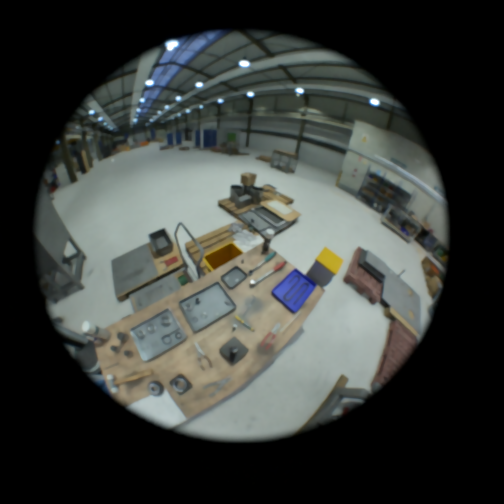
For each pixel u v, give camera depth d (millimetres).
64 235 1173
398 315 1211
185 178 5002
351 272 1969
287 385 903
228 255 1743
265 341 646
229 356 532
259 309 799
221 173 5676
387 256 2538
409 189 3415
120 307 1328
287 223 2884
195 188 4256
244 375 494
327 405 593
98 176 6216
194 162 7286
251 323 727
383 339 1094
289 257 2348
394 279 1784
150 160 8403
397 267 2238
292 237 2773
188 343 597
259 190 3438
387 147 3533
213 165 6780
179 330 641
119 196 3726
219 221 2969
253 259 1110
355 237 3021
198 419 562
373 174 4710
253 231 2580
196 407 329
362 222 3753
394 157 3469
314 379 917
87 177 6519
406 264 2322
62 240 1094
